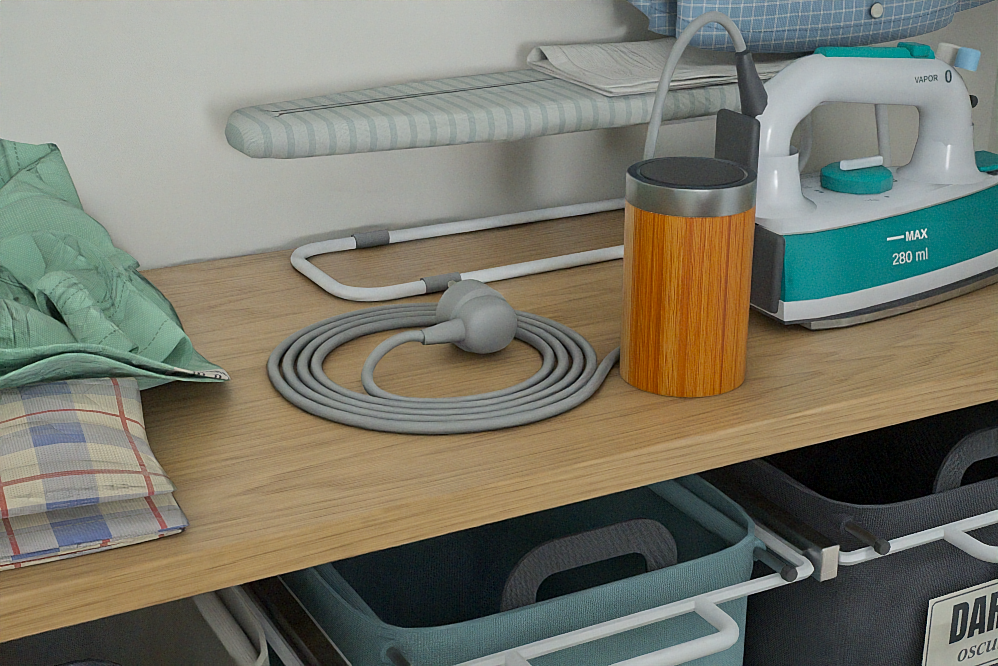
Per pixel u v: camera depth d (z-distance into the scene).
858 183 0.916
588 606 0.781
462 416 0.759
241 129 0.899
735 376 0.805
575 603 0.776
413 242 1.044
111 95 0.958
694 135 1.177
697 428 0.761
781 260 0.867
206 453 0.731
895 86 0.910
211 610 0.771
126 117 0.966
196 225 1.010
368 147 0.910
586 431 0.757
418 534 0.691
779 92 0.878
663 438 0.750
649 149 0.859
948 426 1.110
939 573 0.905
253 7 0.983
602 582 1.019
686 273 0.774
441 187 1.087
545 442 0.745
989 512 0.893
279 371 0.828
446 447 0.739
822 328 0.889
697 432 0.757
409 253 1.022
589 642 0.793
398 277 0.975
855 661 0.906
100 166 0.968
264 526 0.663
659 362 0.794
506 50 1.078
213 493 0.692
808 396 0.799
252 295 0.942
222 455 0.729
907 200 0.912
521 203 1.123
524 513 0.716
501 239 1.052
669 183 0.768
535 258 1.013
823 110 1.229
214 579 0.649
